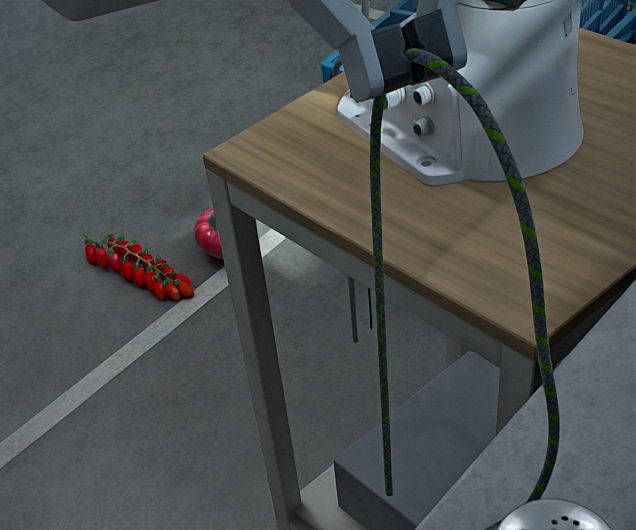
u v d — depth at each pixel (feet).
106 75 8.064
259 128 2.961
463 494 1.374
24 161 7.270
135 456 5.115
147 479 4.996
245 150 2.885
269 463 3.943
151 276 5.998
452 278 2.382
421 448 3.912
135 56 8.241
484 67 2.459
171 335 5.752
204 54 8.142
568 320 2.240
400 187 2.670
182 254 6.290
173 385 5.455
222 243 3.126
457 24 0.964
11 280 6.284
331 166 2.778
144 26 8.605
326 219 2.606
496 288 2.339
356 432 5.065
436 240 2.492
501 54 2.429
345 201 2.653
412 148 2.741
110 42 8.460
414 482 3.797
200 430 5.194
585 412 1.456
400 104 2.728
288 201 2.682
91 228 6.595
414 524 3.665
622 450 1.400
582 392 1.484
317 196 2.684
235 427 5.181
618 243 2.405
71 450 5.195
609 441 1.414
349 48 0.966
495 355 2.331
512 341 2.241
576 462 1.393
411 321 5.613
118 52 8.320
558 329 2.224
